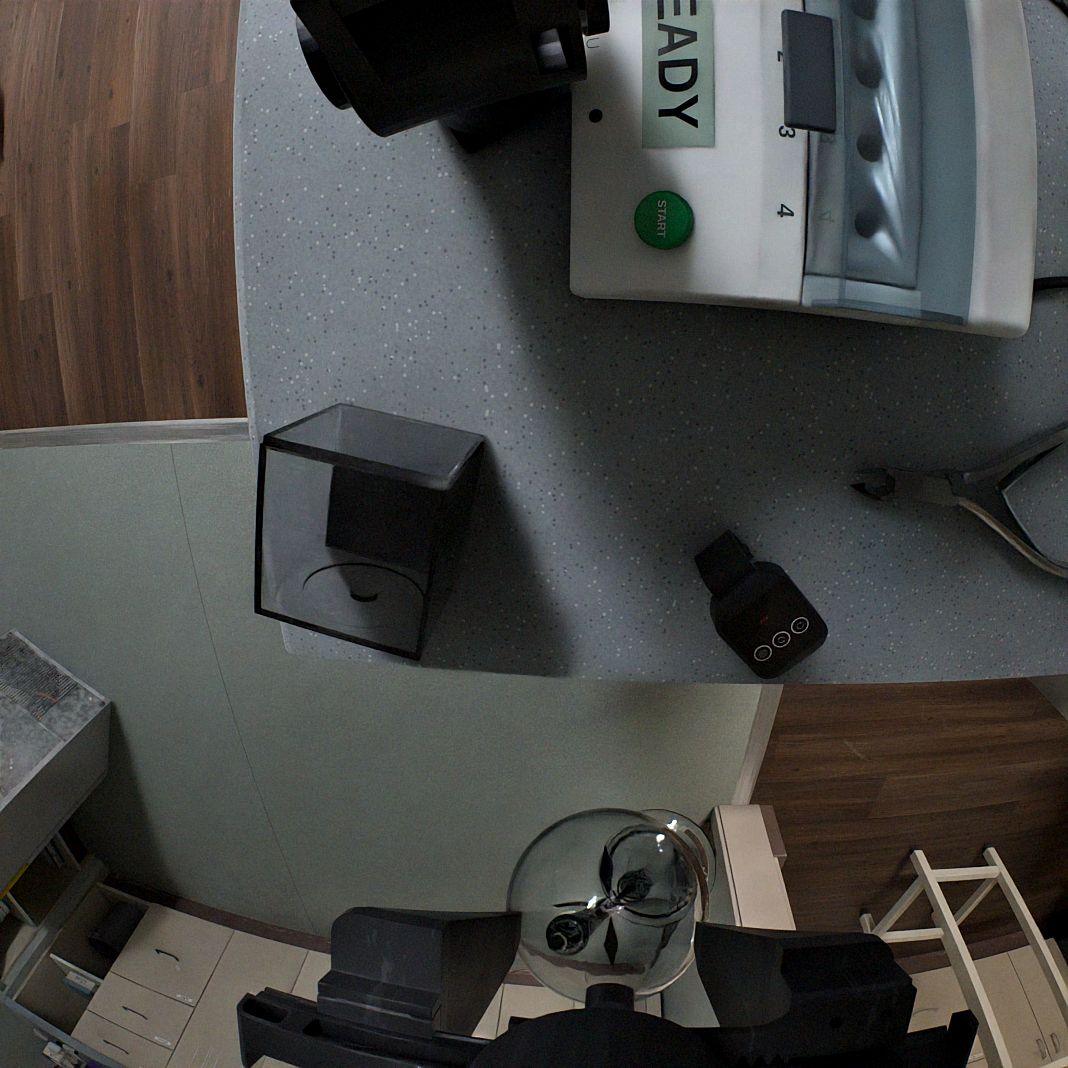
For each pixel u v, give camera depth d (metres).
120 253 1.106
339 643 0.328
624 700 1.400
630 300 0.246
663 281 0.193
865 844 1.544
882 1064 0.084
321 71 0.122
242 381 1.199
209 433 1.248
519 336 0.257
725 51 0.153
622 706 1.408
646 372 0.257
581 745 1.466
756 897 1.209
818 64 0.128
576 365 0.259
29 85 0.935
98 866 2.068
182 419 1.245
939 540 0.269
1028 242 0.131
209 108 0.974
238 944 1.874
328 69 0.122
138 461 1.297
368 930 0.118
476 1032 1.640
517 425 0.272
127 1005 1.490
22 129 0.983
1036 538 0.262
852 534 0.274
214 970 1.745
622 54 0.169
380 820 1.665
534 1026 0.086
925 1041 0.084
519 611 0.308
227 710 1.567
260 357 0.270
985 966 1.616
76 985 1.554
